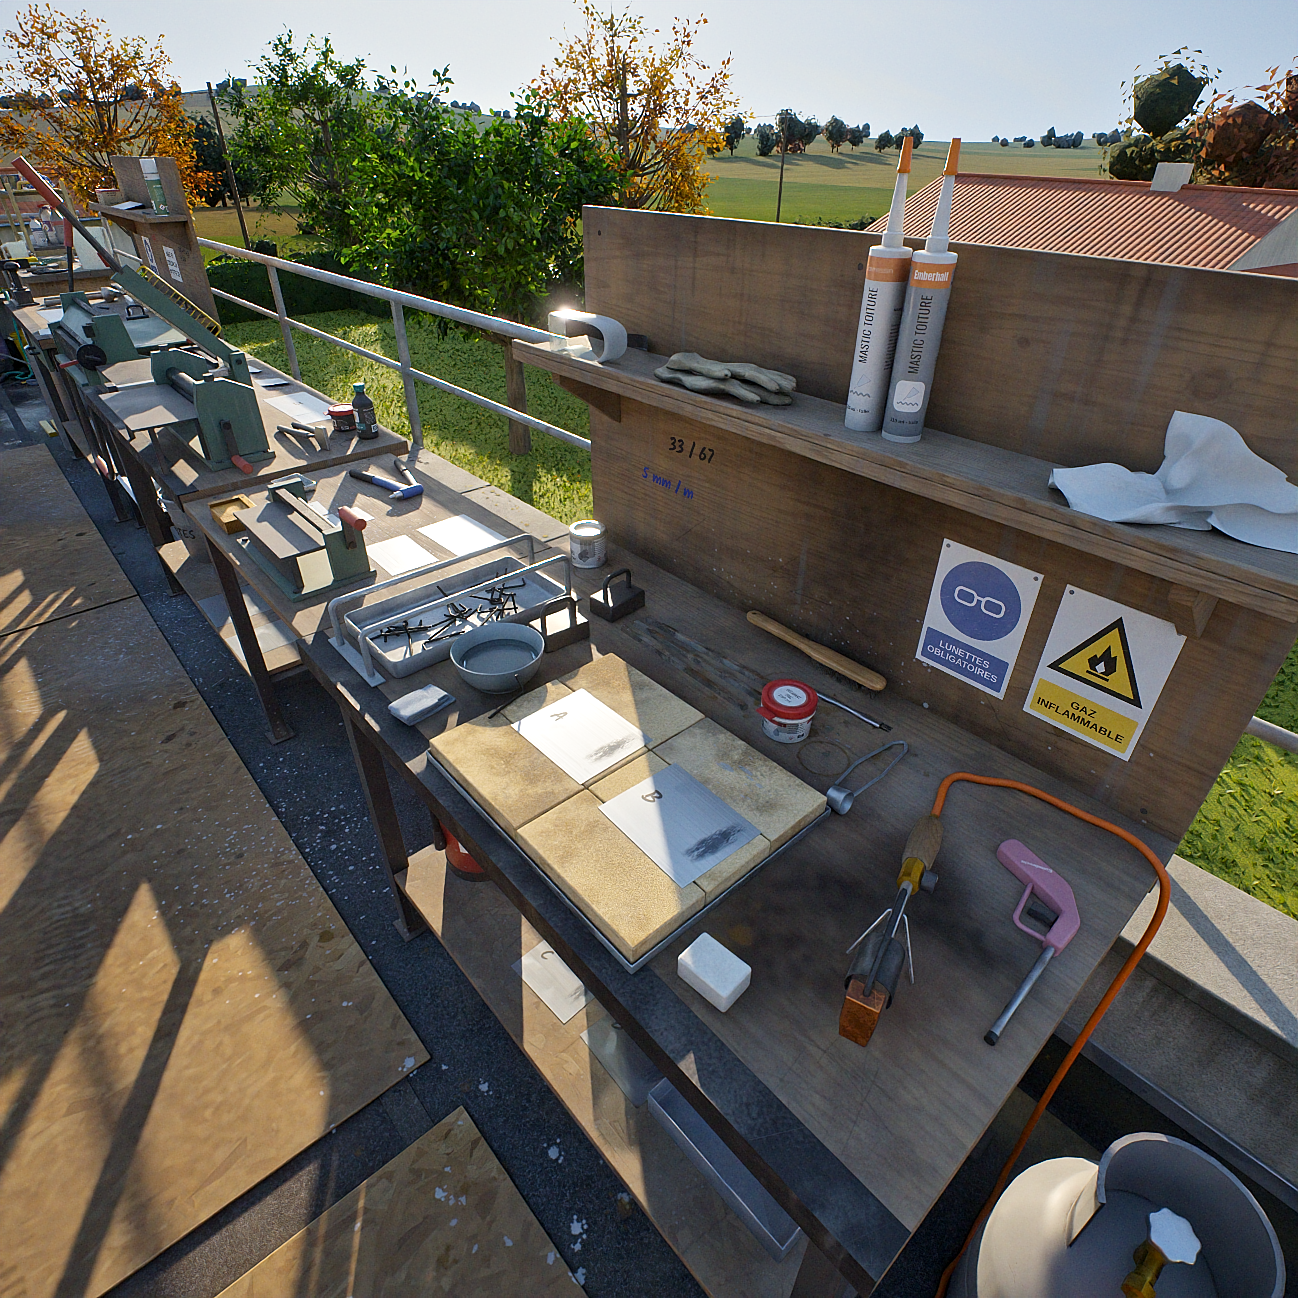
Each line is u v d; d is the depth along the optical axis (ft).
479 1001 5.268
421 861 5.398
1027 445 2.986
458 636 4.357
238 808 6.726
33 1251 3.984
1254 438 2.427
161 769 7.132
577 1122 3.994
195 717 7.780
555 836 2.981
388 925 5.774
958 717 3.715
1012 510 2.560
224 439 6.342
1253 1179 3.796
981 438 3.116
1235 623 2.662
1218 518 2.458
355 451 6.762
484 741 3.448
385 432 7.204
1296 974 3.674
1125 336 2.596
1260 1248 2.625
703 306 3.975
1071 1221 2.935
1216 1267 2.829
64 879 6.051
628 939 2.598
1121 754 3.148
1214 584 2.183
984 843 3.107
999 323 2.895
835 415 3.407
